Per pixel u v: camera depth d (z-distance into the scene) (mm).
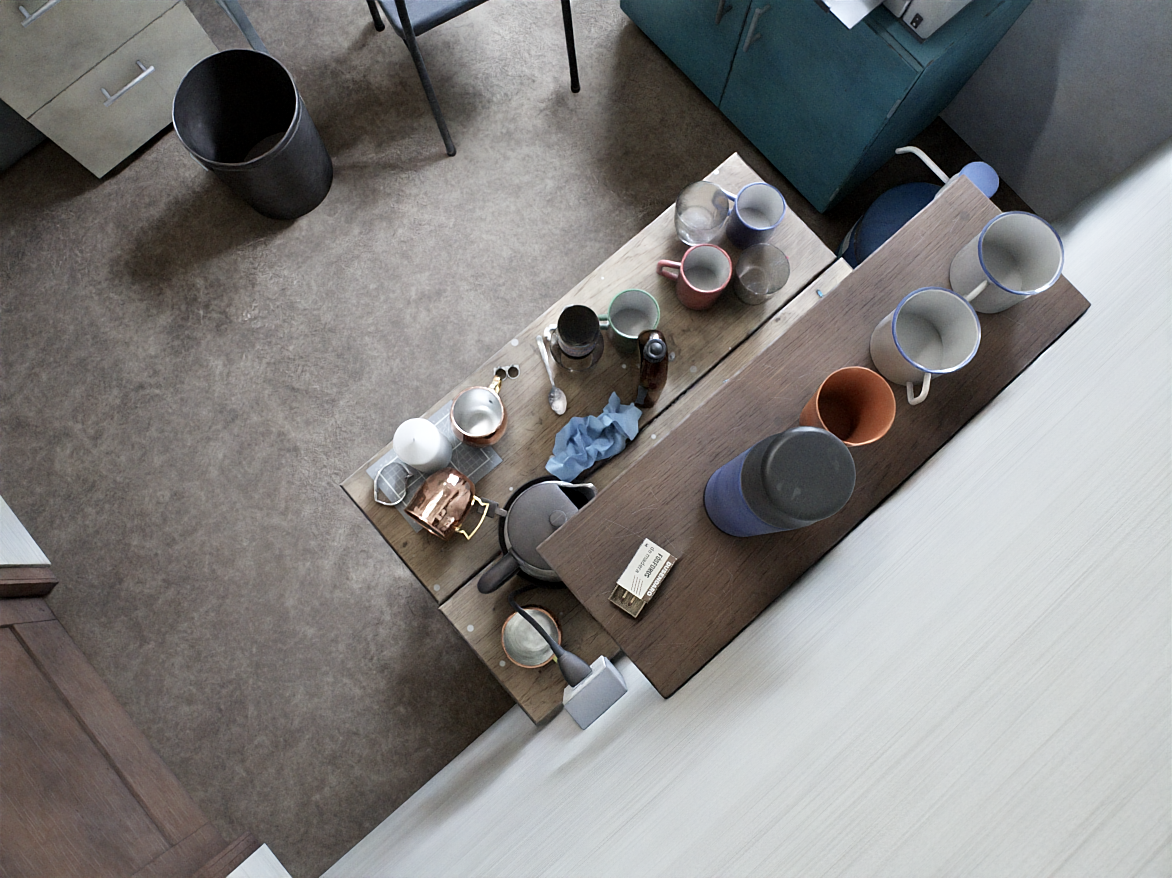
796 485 593
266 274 2248
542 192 2280
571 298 1407
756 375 876
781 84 1929
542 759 1086
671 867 461
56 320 2231
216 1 2210
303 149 2034
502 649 1323
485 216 2270
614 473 1363
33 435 2185
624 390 1383
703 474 861
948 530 608
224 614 2116
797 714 520
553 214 2271
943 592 508
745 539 851
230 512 2154
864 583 658
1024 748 306
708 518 854
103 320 2231
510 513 1137
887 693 443
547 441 1371
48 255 2258
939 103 2079
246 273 2249
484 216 2270
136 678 2093
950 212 902
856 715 450
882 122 1734
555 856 652
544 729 1312
